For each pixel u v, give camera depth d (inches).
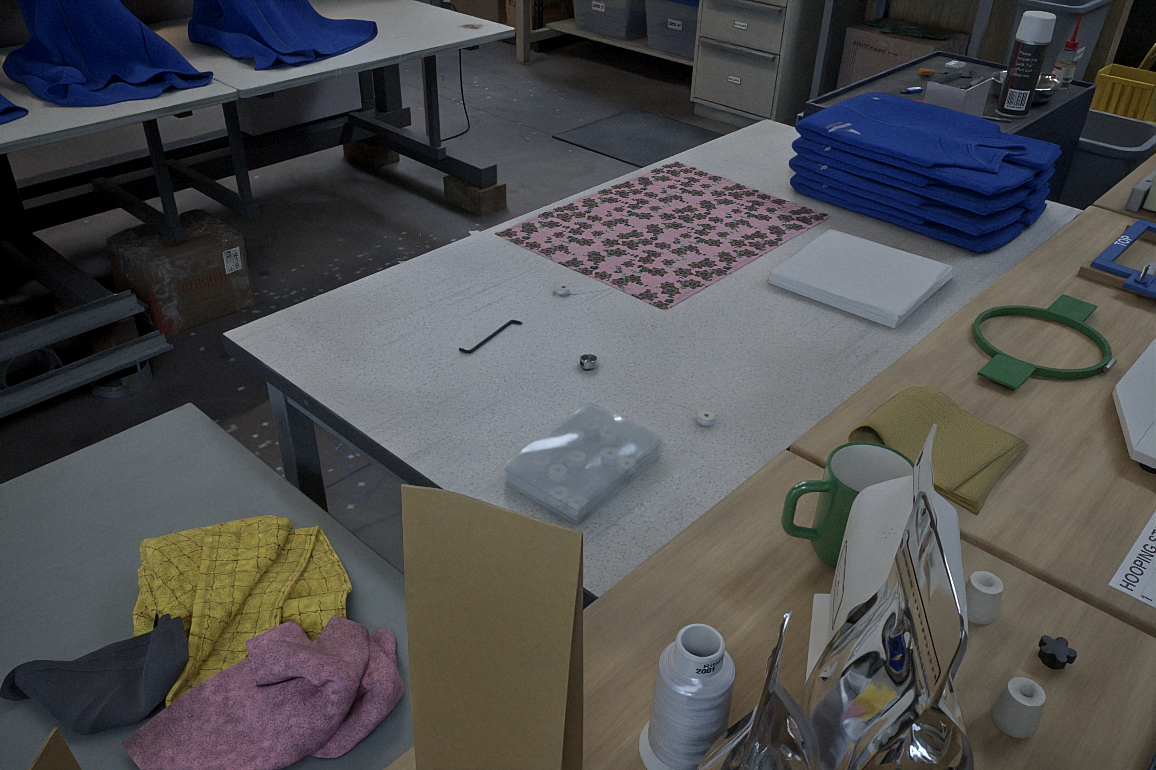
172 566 37.03
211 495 43.51
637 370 47.51
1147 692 29.94
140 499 43.15
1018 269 54.66
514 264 56.83
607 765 27.25
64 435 96.50
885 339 50.74
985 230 58.81
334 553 40.41
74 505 42.69
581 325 51.05
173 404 101.50
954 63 91.86
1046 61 146.10
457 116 182.47
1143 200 61.89
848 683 22.70
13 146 83.68
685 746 25.94
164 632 34.70
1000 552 35.23
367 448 42.84
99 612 37.55
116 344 108.57
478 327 50.57
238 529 40.01
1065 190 94.25
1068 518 36.74
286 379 46.04
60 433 96.76
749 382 46.90
